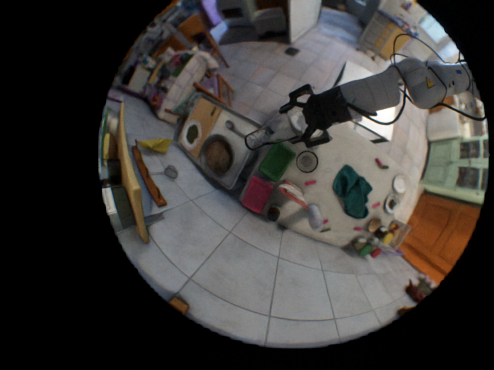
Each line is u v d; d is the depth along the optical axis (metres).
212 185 0.540
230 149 0.557
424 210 1.078
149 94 0.589
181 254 0.129
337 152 0.578
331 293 0.203
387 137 0.601
